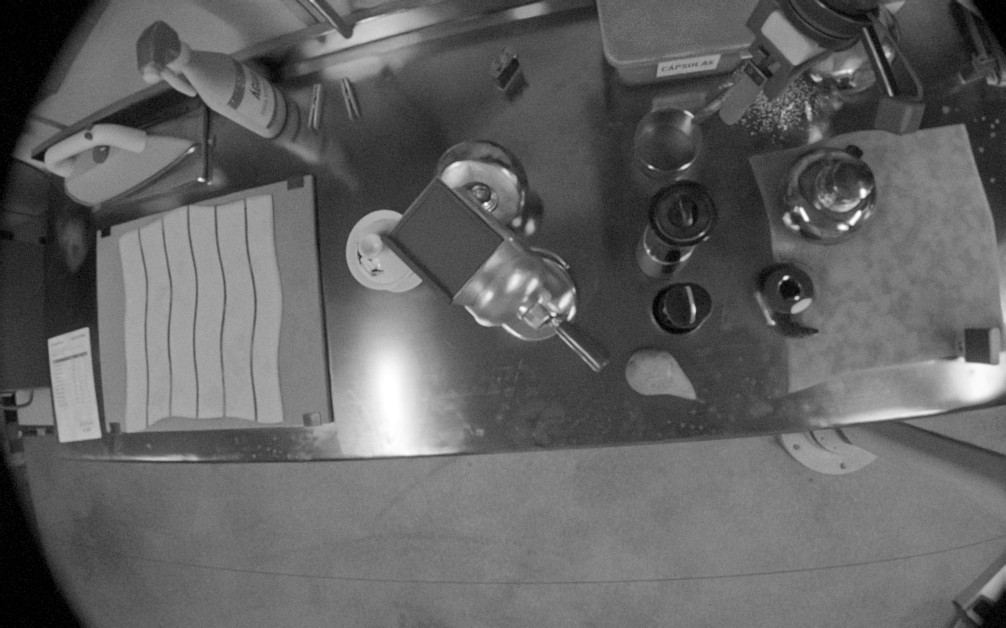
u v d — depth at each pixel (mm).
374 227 602
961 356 535
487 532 1582
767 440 1426
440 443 657
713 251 597
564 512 1536
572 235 631
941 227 543
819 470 1352
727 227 595
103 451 782
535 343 637
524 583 1553
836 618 1363
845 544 1369
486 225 383
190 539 1819
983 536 1278
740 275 590
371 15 632
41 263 923
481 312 442
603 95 629
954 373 536
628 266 617
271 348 702
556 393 629
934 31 545
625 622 1488
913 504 1333
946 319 539
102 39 566
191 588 1817
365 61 698
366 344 683
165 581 1847
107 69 639
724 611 1431
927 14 547
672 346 604
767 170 585
